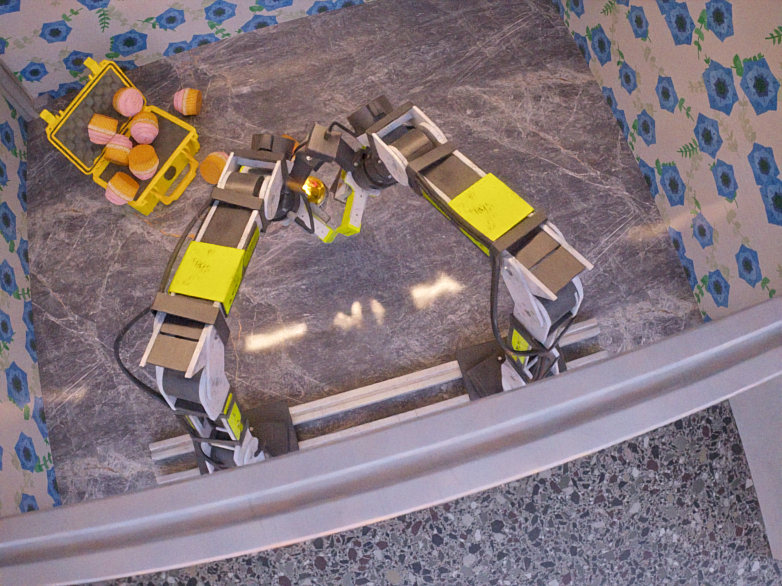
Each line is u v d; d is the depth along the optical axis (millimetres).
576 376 272
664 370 273
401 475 268
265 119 1244
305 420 1040
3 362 960
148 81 1281
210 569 1700
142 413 1069
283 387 1085
